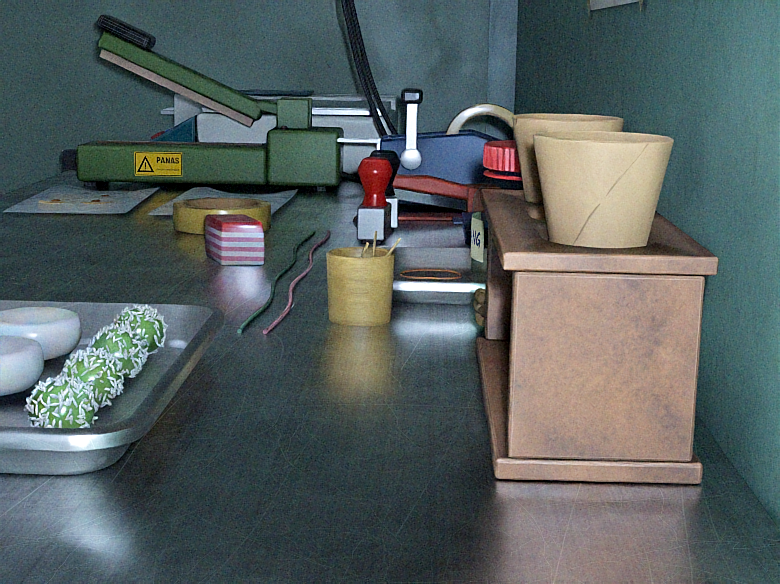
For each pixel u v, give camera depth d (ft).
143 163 5.019
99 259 3.410
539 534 1.558
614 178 1.704
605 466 1.738
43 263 3.335
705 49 2.142
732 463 1.890
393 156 3.990
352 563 1.460
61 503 1.626
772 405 1.682
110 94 6.777
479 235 2.581
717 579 1.432
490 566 1.459
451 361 2.395
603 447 1.733
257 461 1.807
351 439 1.916
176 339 2.456
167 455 1.824
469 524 1.586
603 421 1.725
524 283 1.688
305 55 6.706
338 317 2.685
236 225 3.339
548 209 1.782
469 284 2.851
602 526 1.587
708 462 1.839
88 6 6.682
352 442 1.902
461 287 2.852
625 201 1.720
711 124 2.086
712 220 2.065
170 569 1.432
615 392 1.716
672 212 2.403
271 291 2.977
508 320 2.414
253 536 1.534
